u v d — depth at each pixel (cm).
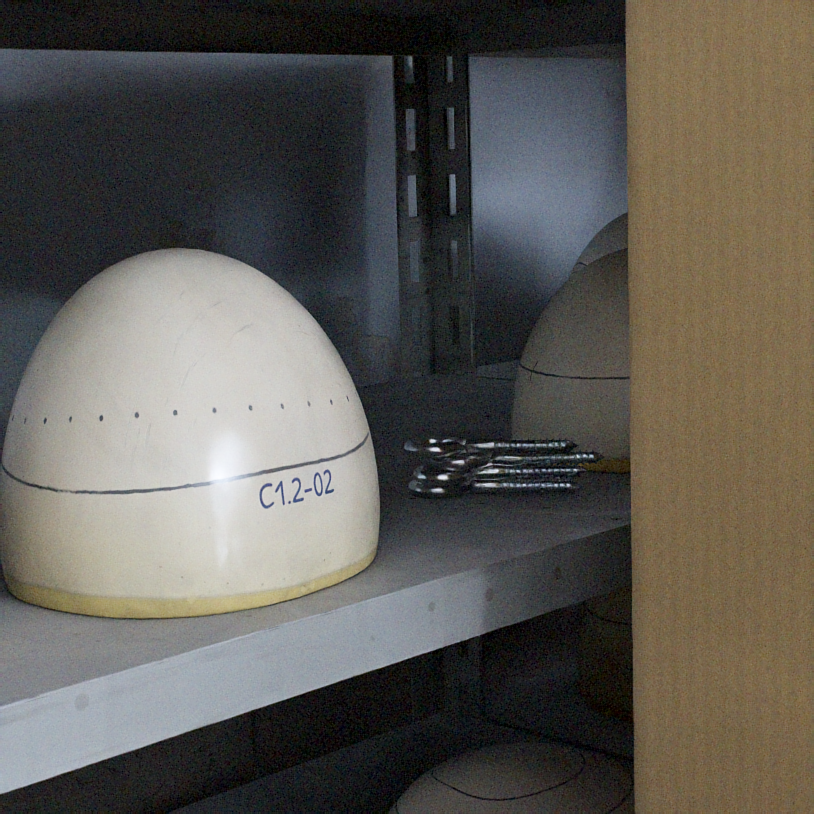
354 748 134.3
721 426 65.2
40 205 123.7
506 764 96.2
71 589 69.9
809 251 61.7
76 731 61.5
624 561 83.7
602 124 168.0
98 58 126.2
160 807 135.8
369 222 146.9
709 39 63.4
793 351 62.6
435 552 79.1
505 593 77.6
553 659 169.2
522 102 159.5
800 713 64.2
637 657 69.7
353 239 145.8
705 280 64.9
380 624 72.1
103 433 68.9
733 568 65.6
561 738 135.3
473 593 76.0
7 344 122.8
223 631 67.4
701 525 66.4
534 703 143.6
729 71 62.9
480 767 96.1
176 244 132.6
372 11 125.7
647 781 70.1
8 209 121.9
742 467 64.7
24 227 122.9
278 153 139.1
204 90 133.3
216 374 69.7
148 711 63.8
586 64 165.5
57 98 124.0
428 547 80.1
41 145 123.4
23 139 122.3
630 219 67.1
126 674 62.9
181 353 69.6
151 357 69.4
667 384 66.8
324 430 72.8
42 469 70.3
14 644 66.5
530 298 162.6
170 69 130.8
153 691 63.9
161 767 135.5
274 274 139.9
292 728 145.1
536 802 93.9
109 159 127.6
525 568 78.4
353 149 144.9
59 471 69.7
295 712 145.2
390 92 147.4
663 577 68.1
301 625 68.9
